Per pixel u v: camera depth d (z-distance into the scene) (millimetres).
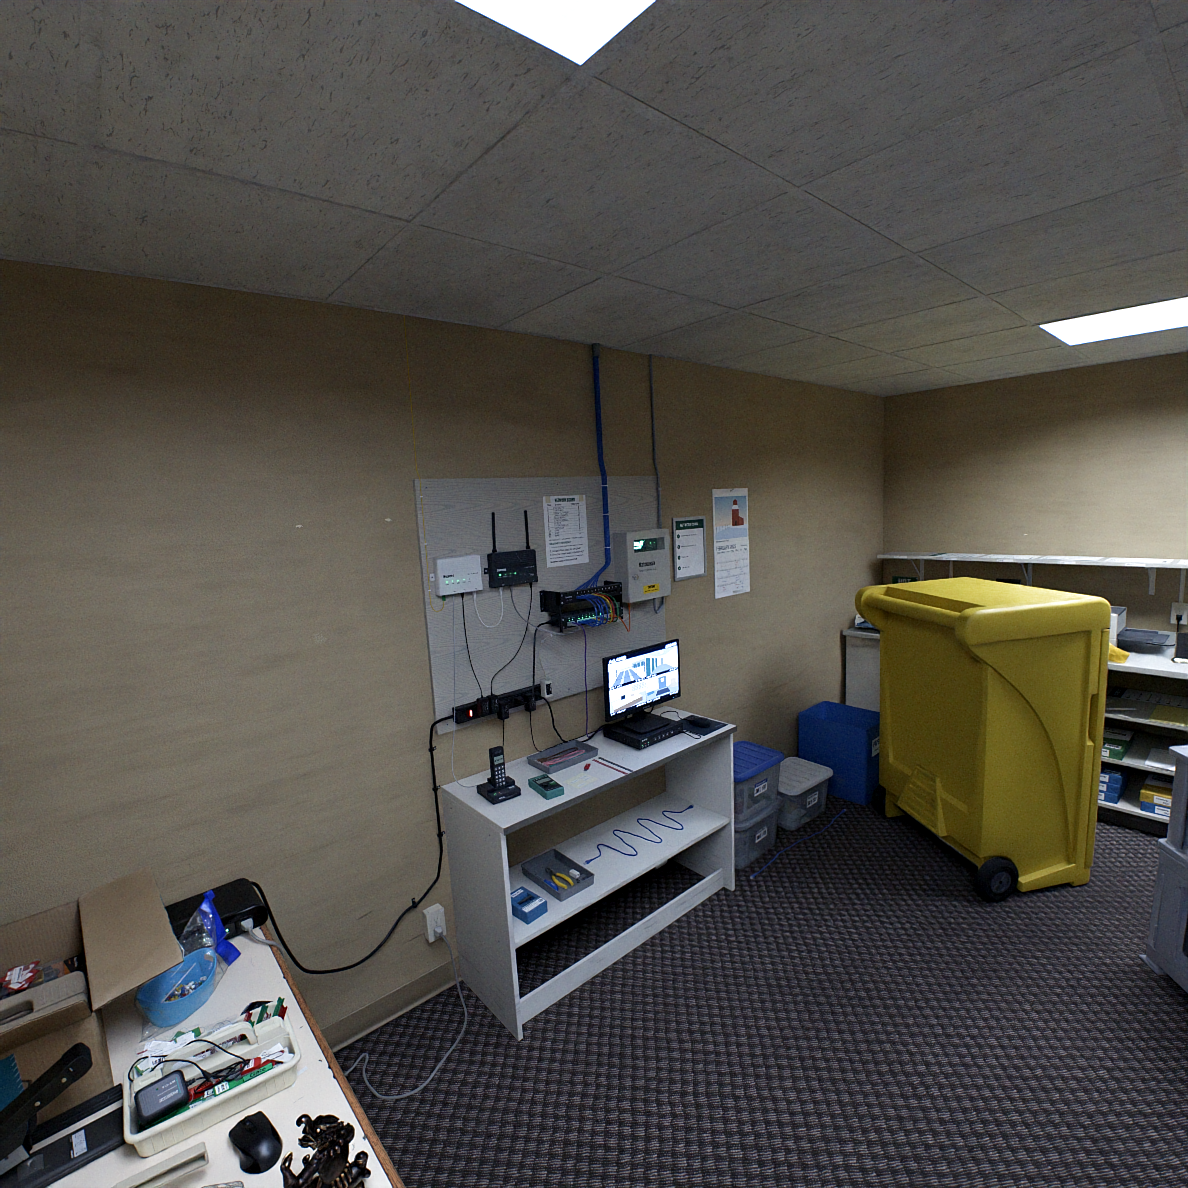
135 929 1279
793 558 3635
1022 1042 1889
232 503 1723
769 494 3426
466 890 2179
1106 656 2478
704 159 1172
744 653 3383
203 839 1732
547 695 2401
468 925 2209
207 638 1706
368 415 1955
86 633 1524
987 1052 1866
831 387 3782
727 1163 1597
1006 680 2458
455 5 760
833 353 2884
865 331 2508
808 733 3697
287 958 1907
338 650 1950
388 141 1063
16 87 831
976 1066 1822
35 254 1360
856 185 1294
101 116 922
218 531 1705
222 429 1691
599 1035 2043
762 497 3385
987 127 1083
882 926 2485
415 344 2037
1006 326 2491
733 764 2998
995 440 3766
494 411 2253
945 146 1146
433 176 1189
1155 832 2971
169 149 1028
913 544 4236
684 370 2900
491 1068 1933
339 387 1889
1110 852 2854
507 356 2271
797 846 3116
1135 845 2890
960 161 1201
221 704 1741
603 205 1342
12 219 1195
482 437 2229
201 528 1677
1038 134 1104
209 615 1706
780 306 2132
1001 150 1160
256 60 839
